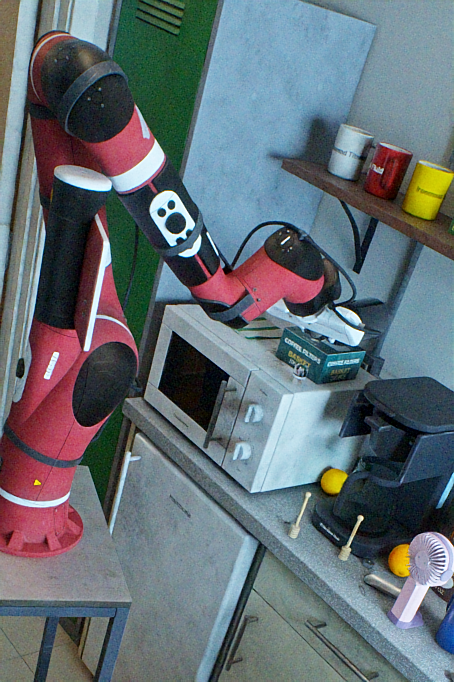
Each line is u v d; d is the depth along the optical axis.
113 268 2.160
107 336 1.375
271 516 1.877
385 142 2.015
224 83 1.815
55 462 1.406
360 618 1.674
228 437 1.923
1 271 2.352
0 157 2.175
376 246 2.091
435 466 1.757
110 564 1.529
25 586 1.418
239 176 1.985
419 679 1.590
